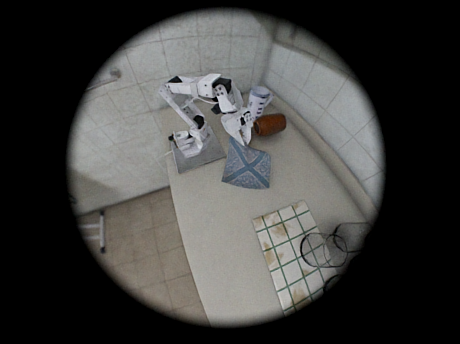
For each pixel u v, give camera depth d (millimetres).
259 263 287
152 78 468
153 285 830
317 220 348
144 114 589
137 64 397
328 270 269
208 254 294
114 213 1110
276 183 410
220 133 518
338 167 419
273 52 530
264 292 250
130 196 1174
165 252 983
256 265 284
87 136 519
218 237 318
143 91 496
